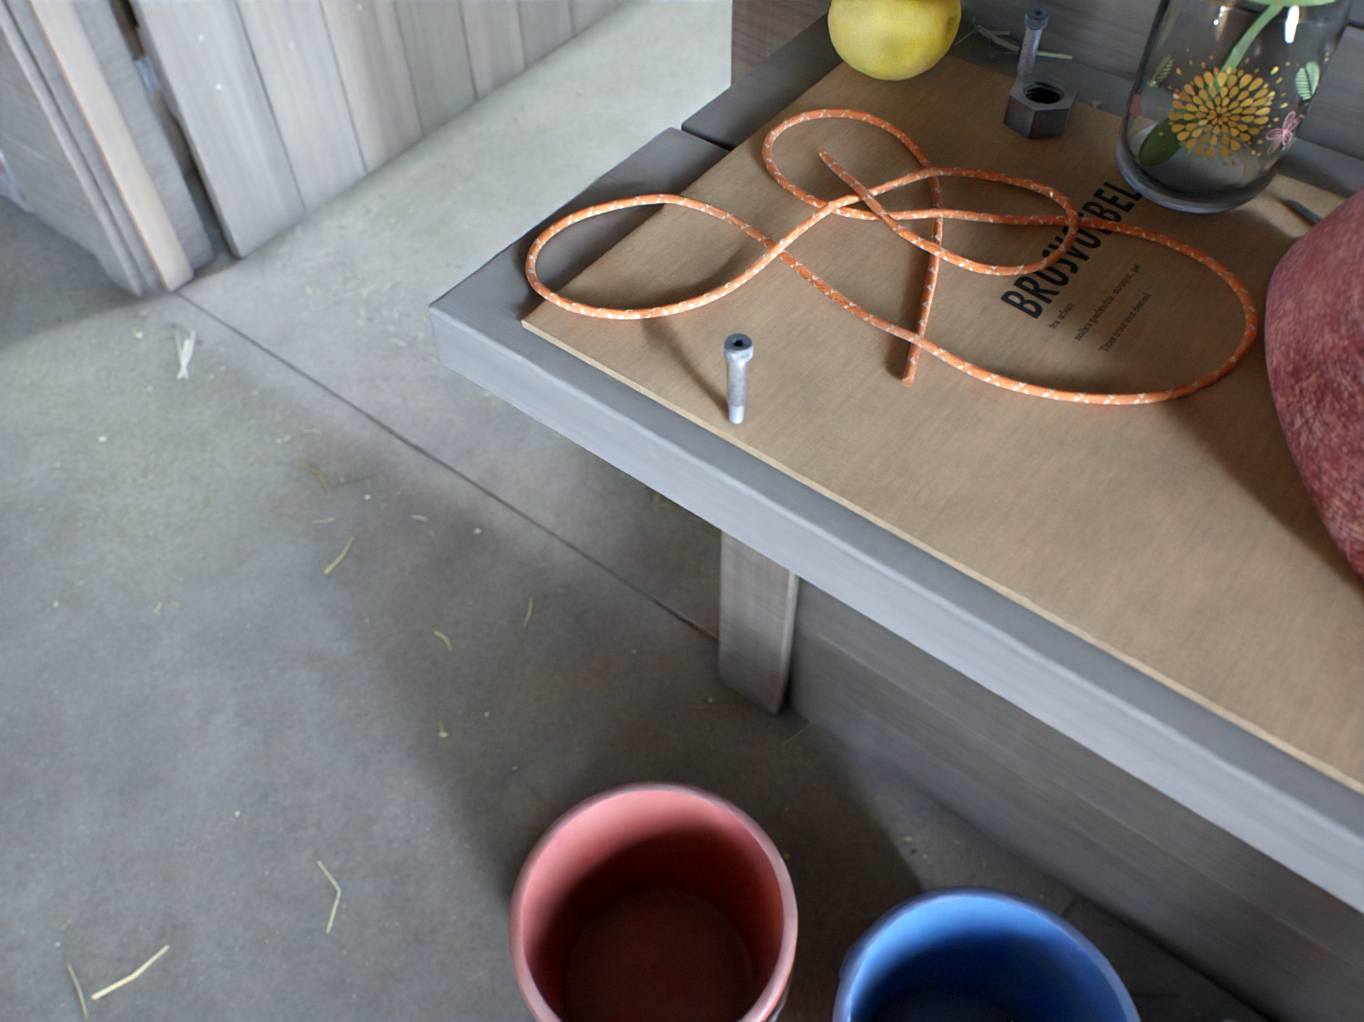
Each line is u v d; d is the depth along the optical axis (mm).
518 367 503
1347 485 412
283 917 1235
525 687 1404
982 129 592
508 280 531
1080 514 438
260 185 1849
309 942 1218
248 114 1770
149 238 1780
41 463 1635
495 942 1216
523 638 1447
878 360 490
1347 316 413
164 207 1790
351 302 1839
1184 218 546
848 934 1217
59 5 1513
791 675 1325
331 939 1220
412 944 1216
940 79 621
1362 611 410
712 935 1212
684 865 1198
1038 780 1141
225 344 1782
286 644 1445
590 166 2056
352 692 1402
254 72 1744
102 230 1750
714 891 1208
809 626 1226
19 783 1334
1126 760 410
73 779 1337
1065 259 529
